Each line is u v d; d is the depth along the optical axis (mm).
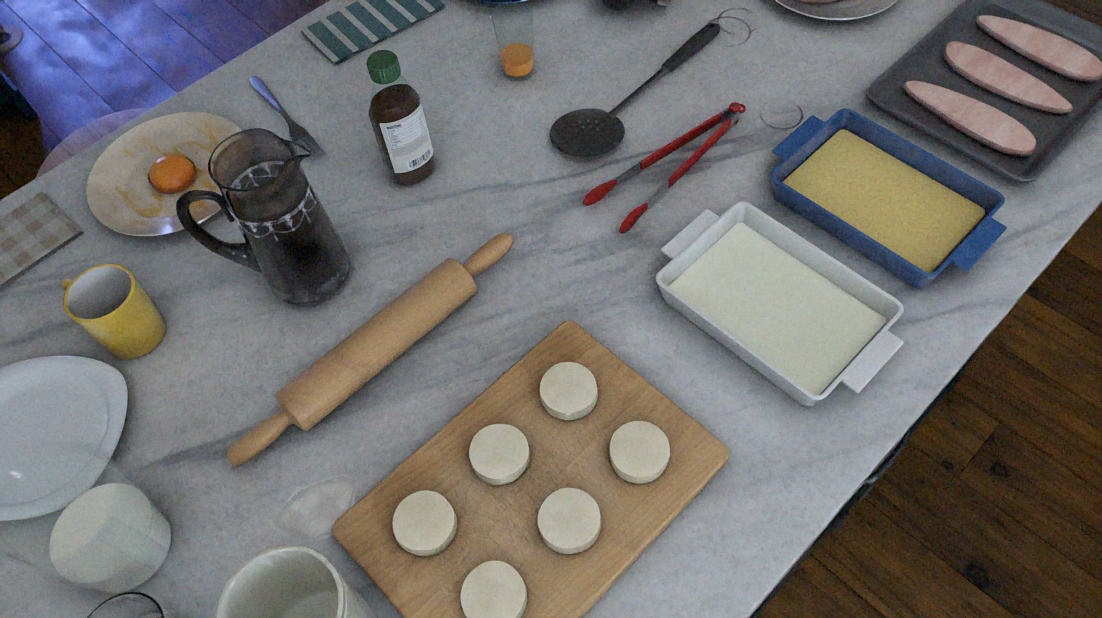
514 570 838
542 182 1169
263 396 1010
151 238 1154
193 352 1050
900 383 972
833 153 1140
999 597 1712
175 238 1152
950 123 1174
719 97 1238
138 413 1007
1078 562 1740
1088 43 1250
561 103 1250
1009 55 1248
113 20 2893
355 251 1122
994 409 1934
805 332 997
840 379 929
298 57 1340
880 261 1046
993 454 1876
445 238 1125
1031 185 1117
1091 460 1856
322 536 912
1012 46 1247
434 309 1012
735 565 871
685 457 914
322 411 959
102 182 1195
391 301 1075
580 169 1178
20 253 1142
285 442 976
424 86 1287
